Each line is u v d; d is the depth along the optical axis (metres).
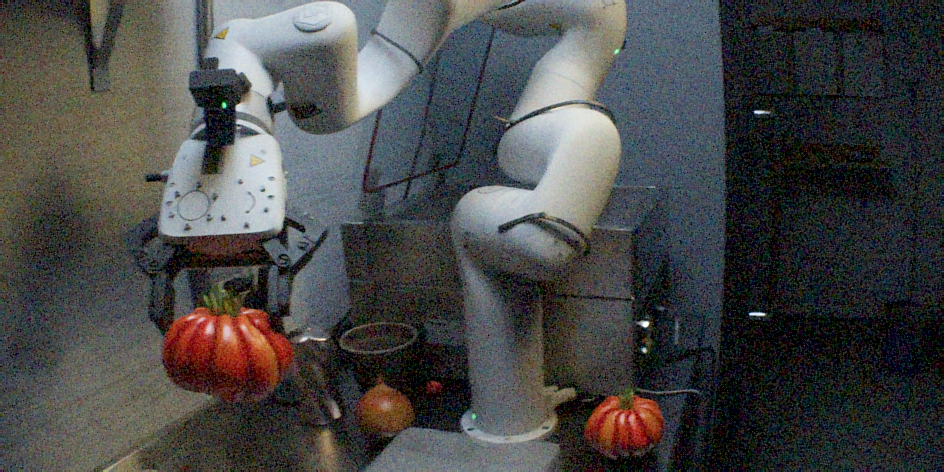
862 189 2.726
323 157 1.080
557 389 0.872
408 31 0.656
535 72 0.786
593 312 0.843
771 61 2.744
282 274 0.461
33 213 0.584
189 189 0.469
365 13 1.166
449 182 1.395
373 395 0.802
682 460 1.332
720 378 1.268
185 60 0.779
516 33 0.835
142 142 0.725
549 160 0.692
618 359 0.844
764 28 2.710
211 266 0.487
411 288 0.946
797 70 2.702
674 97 1.164
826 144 2.743
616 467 0.720
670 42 1.140
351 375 1.026
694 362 0.979
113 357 0.692
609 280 0.823
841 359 2.789
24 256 0.575
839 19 2.565
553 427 0.811
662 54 1.152
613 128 0.711
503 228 0.692
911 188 2.620
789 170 2.866
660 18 1.135
